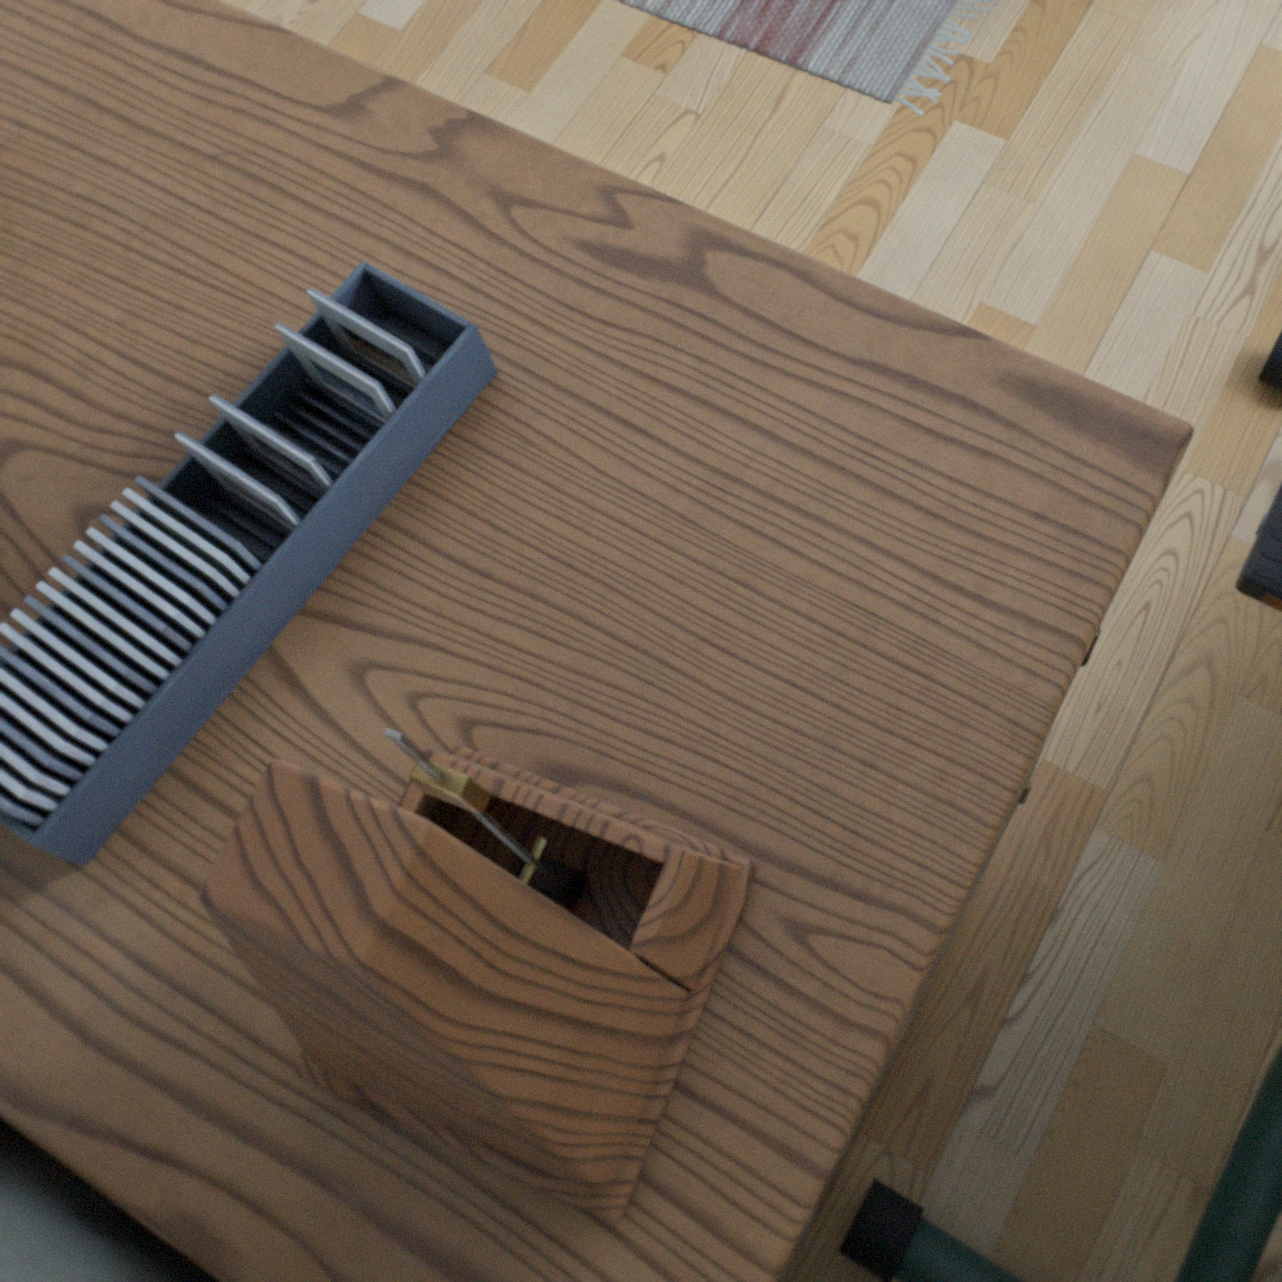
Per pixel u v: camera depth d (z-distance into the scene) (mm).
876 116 1634
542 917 345
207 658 500
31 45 672
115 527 496
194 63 661
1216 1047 1184
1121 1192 1142
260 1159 454
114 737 515
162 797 508
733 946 474
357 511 537
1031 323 1501
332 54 659
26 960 486
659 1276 433
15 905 494
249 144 638
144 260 613
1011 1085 1181
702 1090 456
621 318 586
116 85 658
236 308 599
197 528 510
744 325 581
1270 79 1625
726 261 595
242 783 509
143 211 625
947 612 522
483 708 516
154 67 662
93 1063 470
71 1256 441
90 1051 472
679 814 495
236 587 538
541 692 517
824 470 550
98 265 613
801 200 1589
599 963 384
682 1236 438
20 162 641
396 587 539
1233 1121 1159
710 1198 442
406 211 617
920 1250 1085
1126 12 1681
